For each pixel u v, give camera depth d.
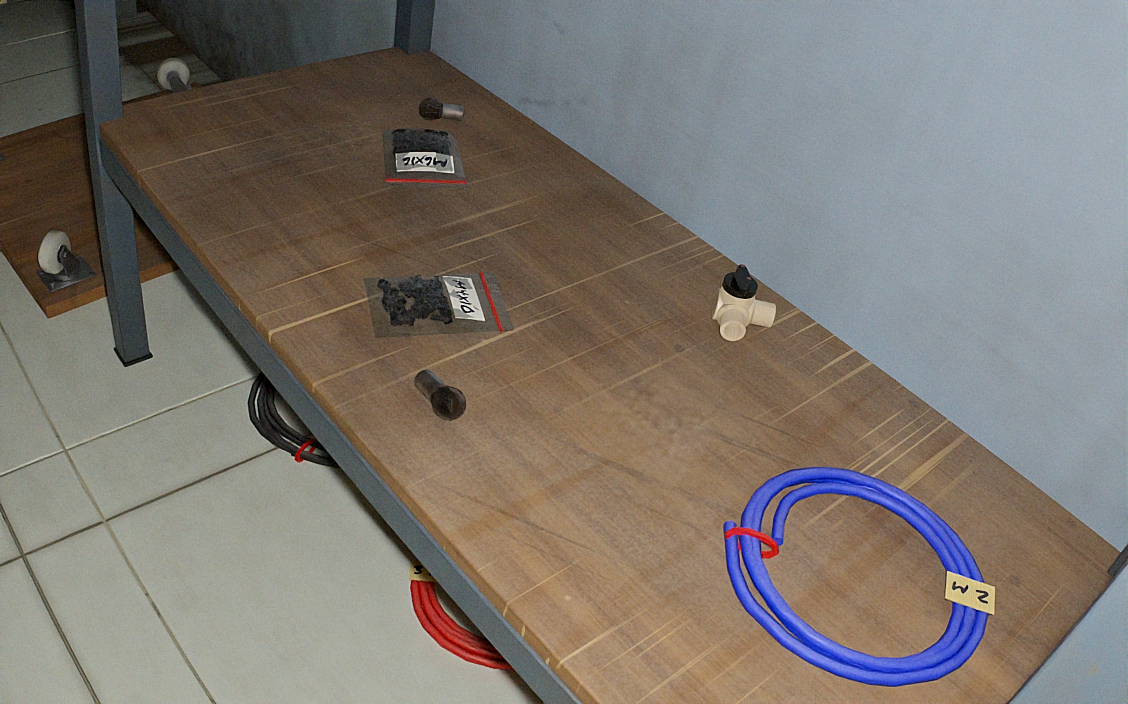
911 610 0.601
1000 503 0.689
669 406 0.714
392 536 0.968
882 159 0.746
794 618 0.566
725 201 0.884
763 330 0.803
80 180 1.317
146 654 0.817
